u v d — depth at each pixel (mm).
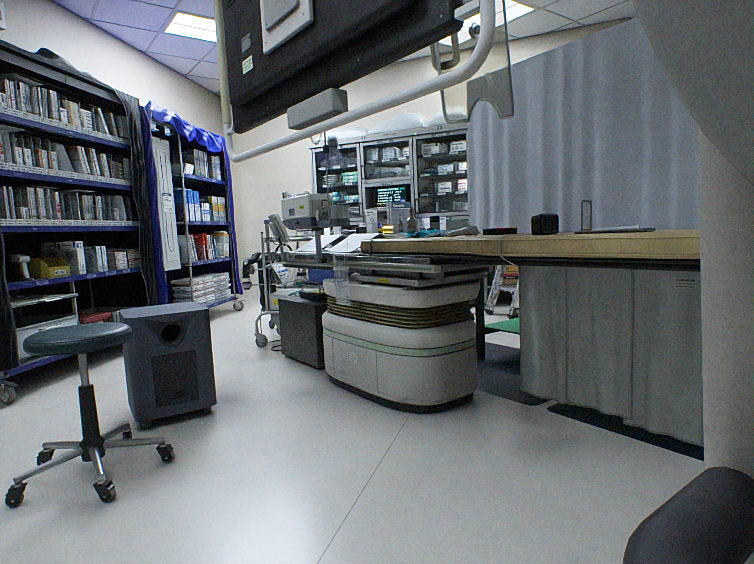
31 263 3210
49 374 3418
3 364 2766
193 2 4339
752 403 194
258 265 3953
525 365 2473
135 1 4264
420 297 2260
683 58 171
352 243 2852
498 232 2167
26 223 2993
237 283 5818
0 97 2866
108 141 3733
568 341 2250
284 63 1617
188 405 2413
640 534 162
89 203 3577
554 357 2333
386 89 6230
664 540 154
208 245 5295
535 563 1298
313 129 1611
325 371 3179
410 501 1620
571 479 1711
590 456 1871
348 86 6431
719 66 157
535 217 1732
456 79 1110
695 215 2086
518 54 5561
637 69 2222
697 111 175
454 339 2372
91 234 4295
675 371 1900
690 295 1830
